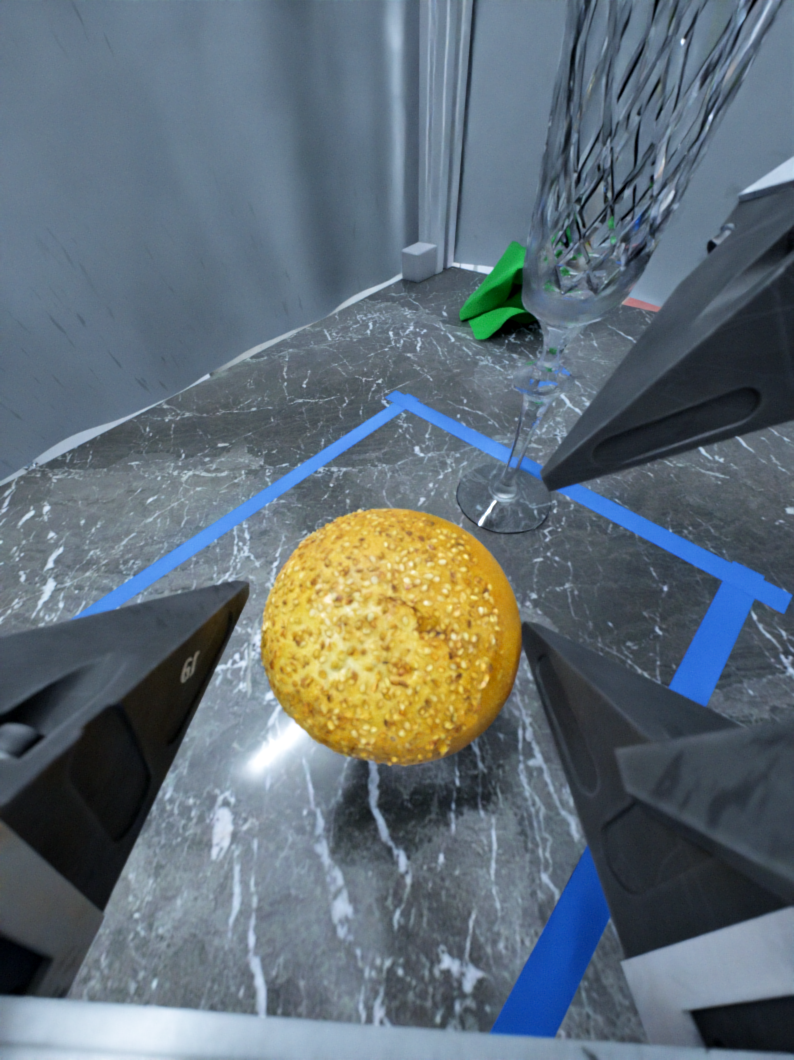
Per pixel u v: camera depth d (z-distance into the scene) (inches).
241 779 6.58
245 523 10.34
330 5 11.96
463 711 3.00
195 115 11.19
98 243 11.05
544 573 8.38
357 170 15.64
